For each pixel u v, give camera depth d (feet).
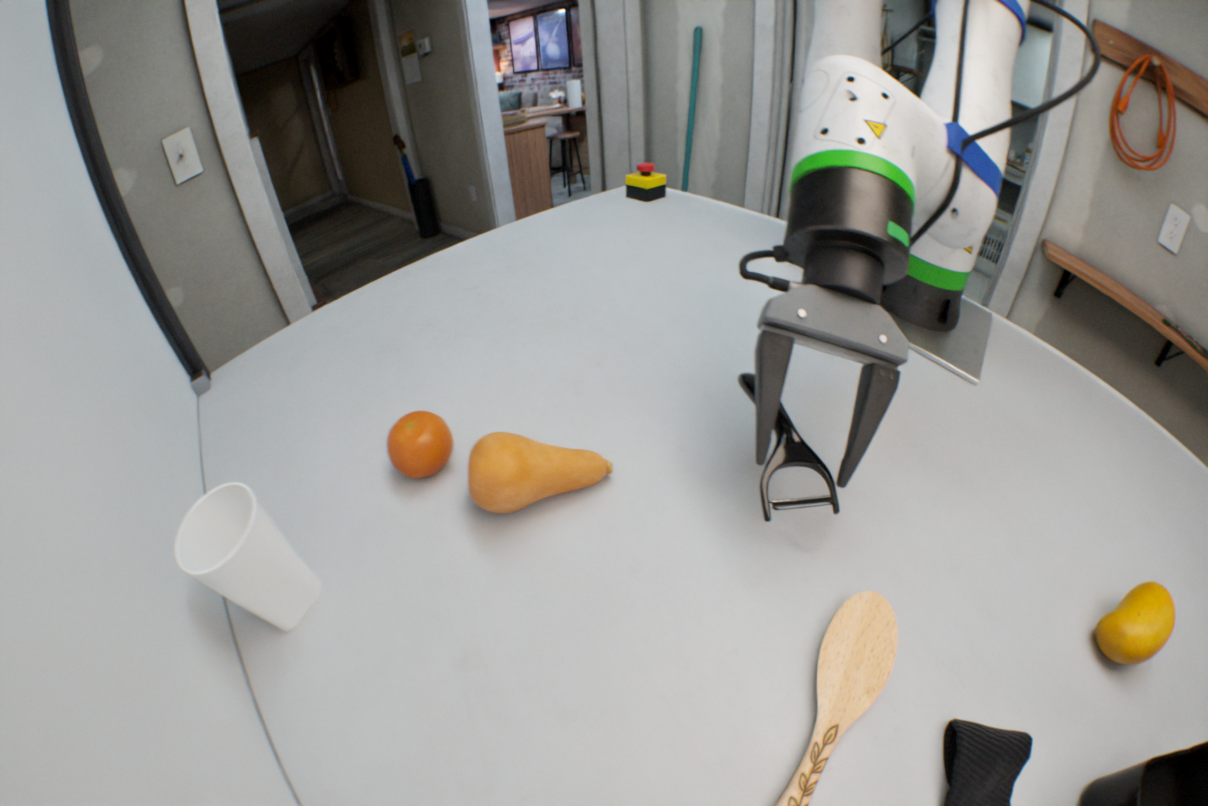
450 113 7.678
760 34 3.185
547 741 0.798
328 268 10.053
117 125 1.436
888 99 0.759
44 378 0.514
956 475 1.177
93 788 0.209
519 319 1.946
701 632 0.952
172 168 1.927
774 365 0.958
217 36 1.593
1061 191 2.008
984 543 0.990
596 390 1.570
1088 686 0.592
